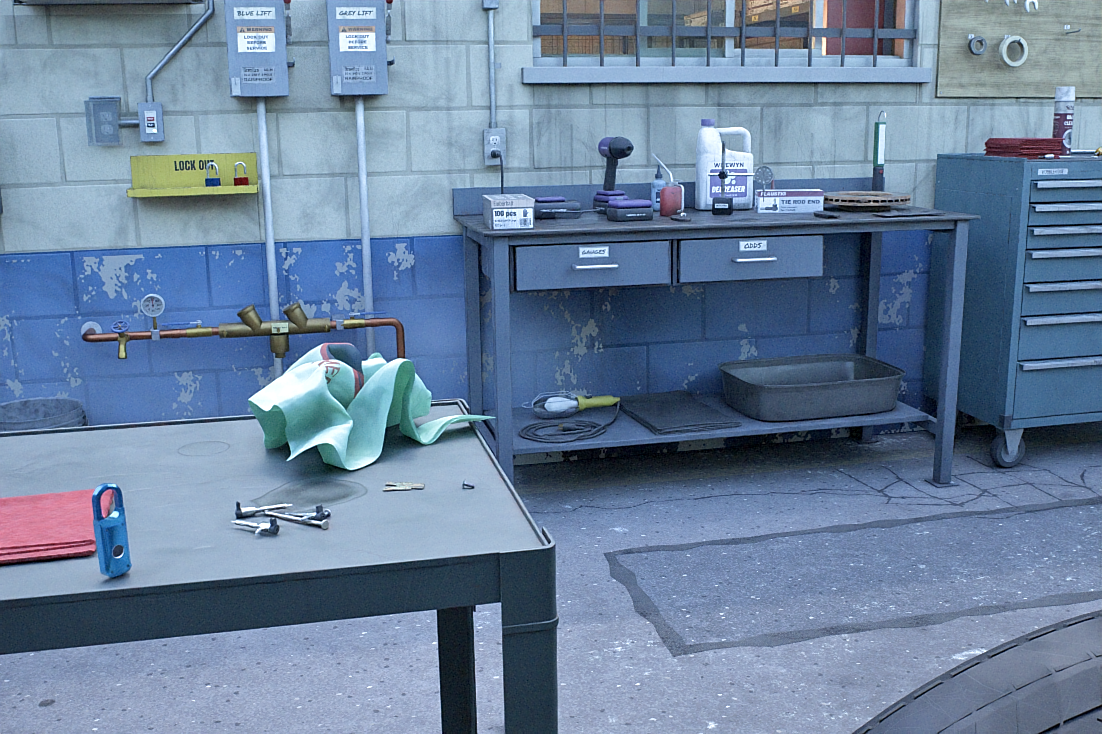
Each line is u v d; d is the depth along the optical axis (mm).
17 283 3348
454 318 3686
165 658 2483
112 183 3351
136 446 1197
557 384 3814
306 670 2424
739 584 2842
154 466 1125
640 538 3167
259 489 1050
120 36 3265
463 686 1443
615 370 3855
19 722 2212
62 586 831
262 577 838
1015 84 3952
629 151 3430
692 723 2188
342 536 928
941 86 3888
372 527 948
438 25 3469
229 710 2258
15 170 3278
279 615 848
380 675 2399
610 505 3442
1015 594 2746
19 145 3266
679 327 3876
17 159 3273
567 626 2622
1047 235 3519
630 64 3675
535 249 3108
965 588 2789
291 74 3401
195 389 3540
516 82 3564
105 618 817
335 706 2271
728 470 3765
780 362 3886
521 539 916
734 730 2160
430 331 3676
